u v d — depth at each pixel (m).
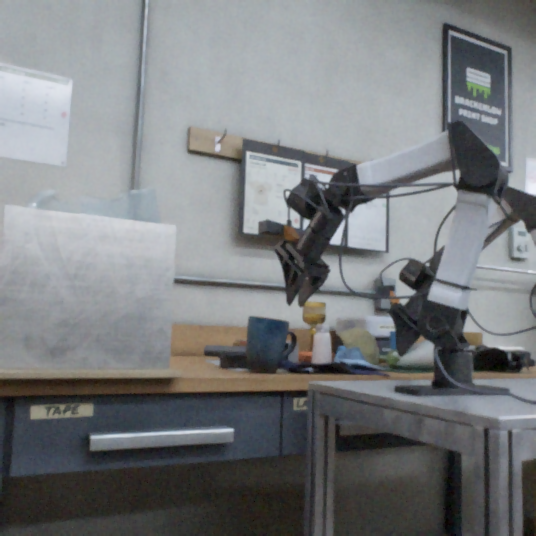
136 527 1.654
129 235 0.987
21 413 0.882
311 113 2.046
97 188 1.676
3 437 0.882
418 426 0.762
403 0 2.294
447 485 2.208
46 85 1.630
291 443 1.095
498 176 0.868
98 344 0.949
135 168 1.711
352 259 2.081
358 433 1.127
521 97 2.583
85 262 0.949
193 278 1.767
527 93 2.604
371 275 2.116
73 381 0.903
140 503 1.664
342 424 1.112
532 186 2.568
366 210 2.070
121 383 0.937
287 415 1.095
